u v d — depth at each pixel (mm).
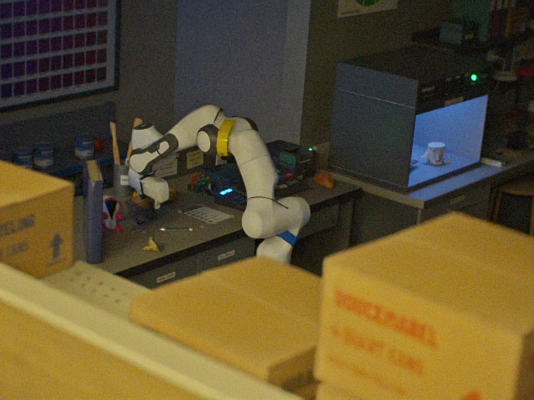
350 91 5107
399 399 1164
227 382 1068
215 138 3780
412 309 1129
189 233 4371
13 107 6438
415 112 4920
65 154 6649
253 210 3684
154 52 7230
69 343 1148
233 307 1397
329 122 5334
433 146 5326
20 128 6443
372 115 5059
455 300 1113
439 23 5836
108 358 1114
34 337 1183
